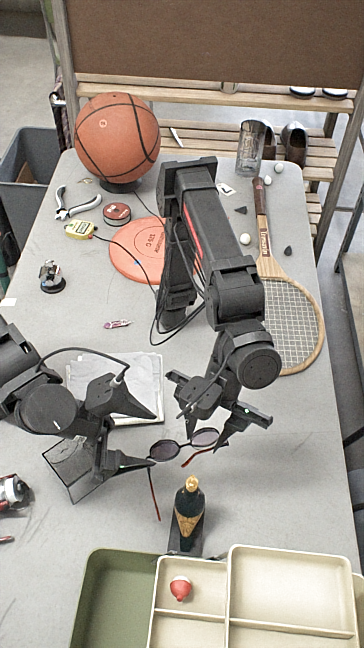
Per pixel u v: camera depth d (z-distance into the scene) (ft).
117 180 4.594
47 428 2.050
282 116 10.815
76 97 5.103
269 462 3.137
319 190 9.135
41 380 2.171
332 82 4.845
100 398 2.180
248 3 4.387
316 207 6.541
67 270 4.160
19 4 14.002
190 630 2.216
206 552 2.785
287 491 3.022
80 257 4.264
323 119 10.789
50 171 7.553
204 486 3.025
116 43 4.702
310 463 3.141
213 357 2.414
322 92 5.121
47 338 3.701
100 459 2.302
